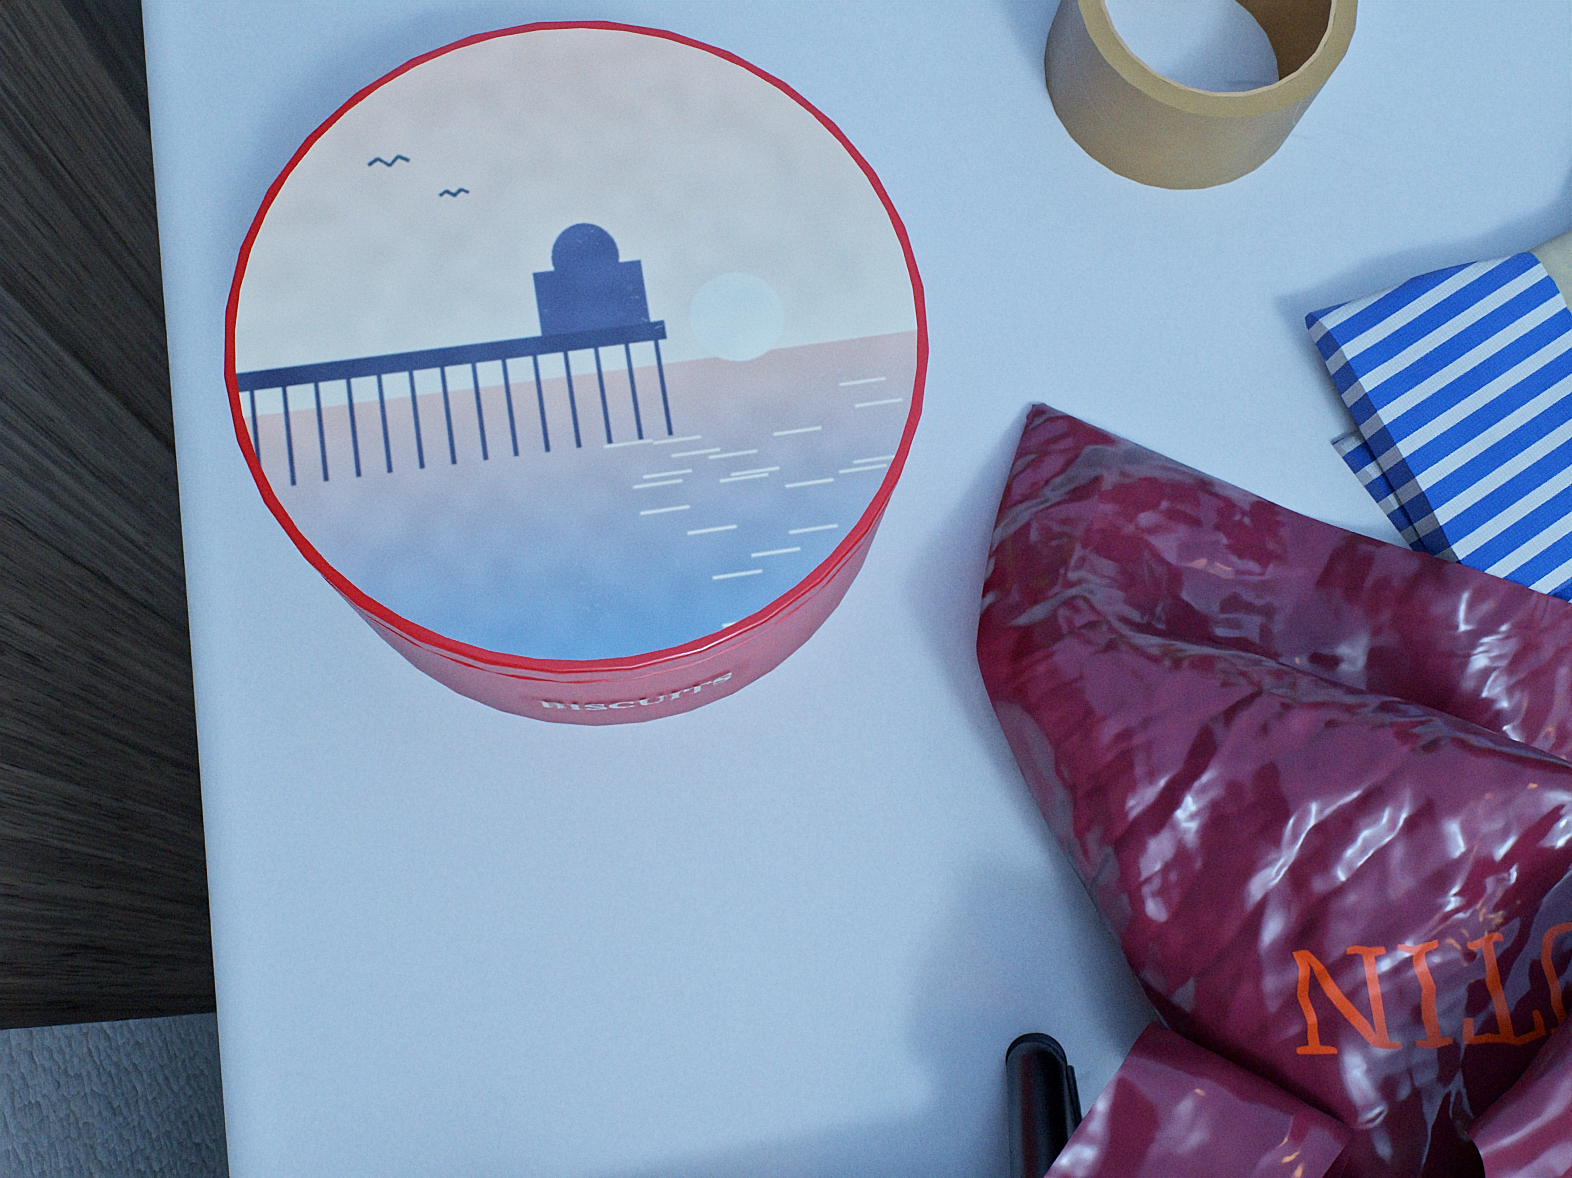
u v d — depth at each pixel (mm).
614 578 408
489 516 410
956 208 546
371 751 489
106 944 636
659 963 478
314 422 414
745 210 436
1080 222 547
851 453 420
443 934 477
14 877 557
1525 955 410
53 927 586
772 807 491
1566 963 410
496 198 433
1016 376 531
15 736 577
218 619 497
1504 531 500
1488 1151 370
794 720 498
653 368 423
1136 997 482
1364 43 570
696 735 495
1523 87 569
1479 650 494
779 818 490
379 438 414
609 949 478
